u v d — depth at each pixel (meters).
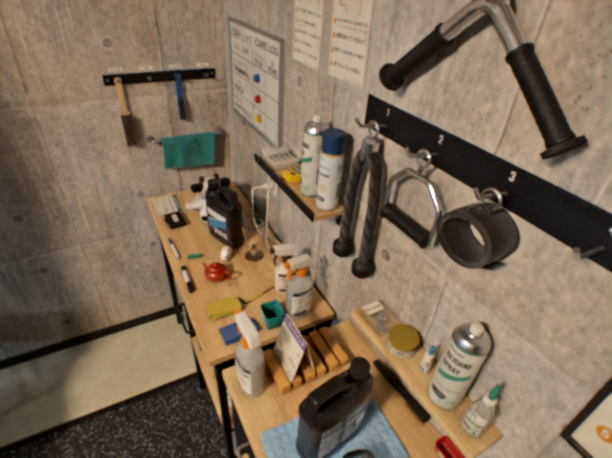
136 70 1.435
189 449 1.601
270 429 0.858
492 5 0.485
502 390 0.685
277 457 0.810
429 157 0.660
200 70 1.544
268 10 1.136
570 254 0.521
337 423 0.724
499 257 0.578
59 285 1.753
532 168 0.540
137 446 1.595
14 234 1.535
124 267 1.872
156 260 1.943
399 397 0.949
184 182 1.785
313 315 1.190
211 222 1.428
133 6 1.322
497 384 0.693
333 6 0.852
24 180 1.448
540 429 0.631
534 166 0.537
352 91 0.869
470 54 0.583
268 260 1.391
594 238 0.485
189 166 1.695
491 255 0.558
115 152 1.559
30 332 1.809
